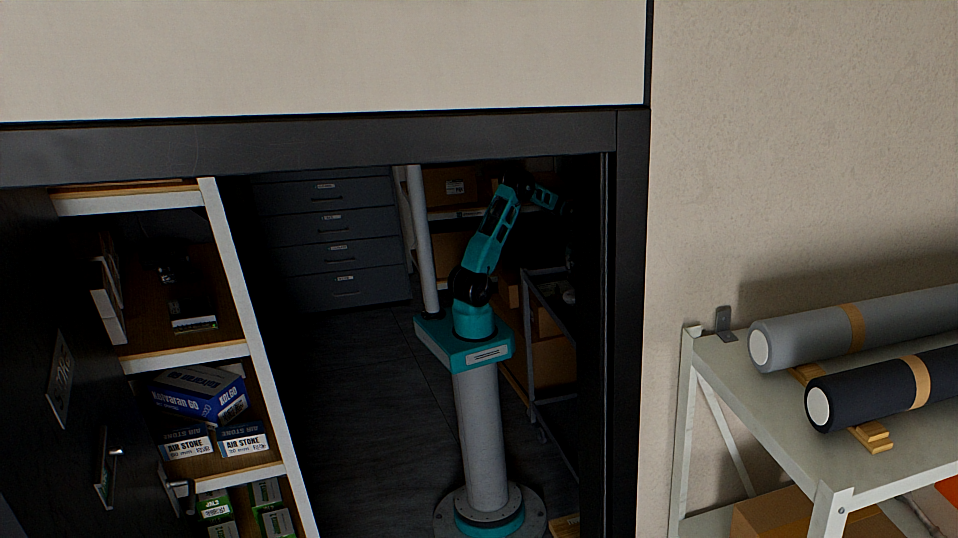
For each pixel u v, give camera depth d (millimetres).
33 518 1190
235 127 867
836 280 1506
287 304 4367
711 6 1081
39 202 1558
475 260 2808
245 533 2613
